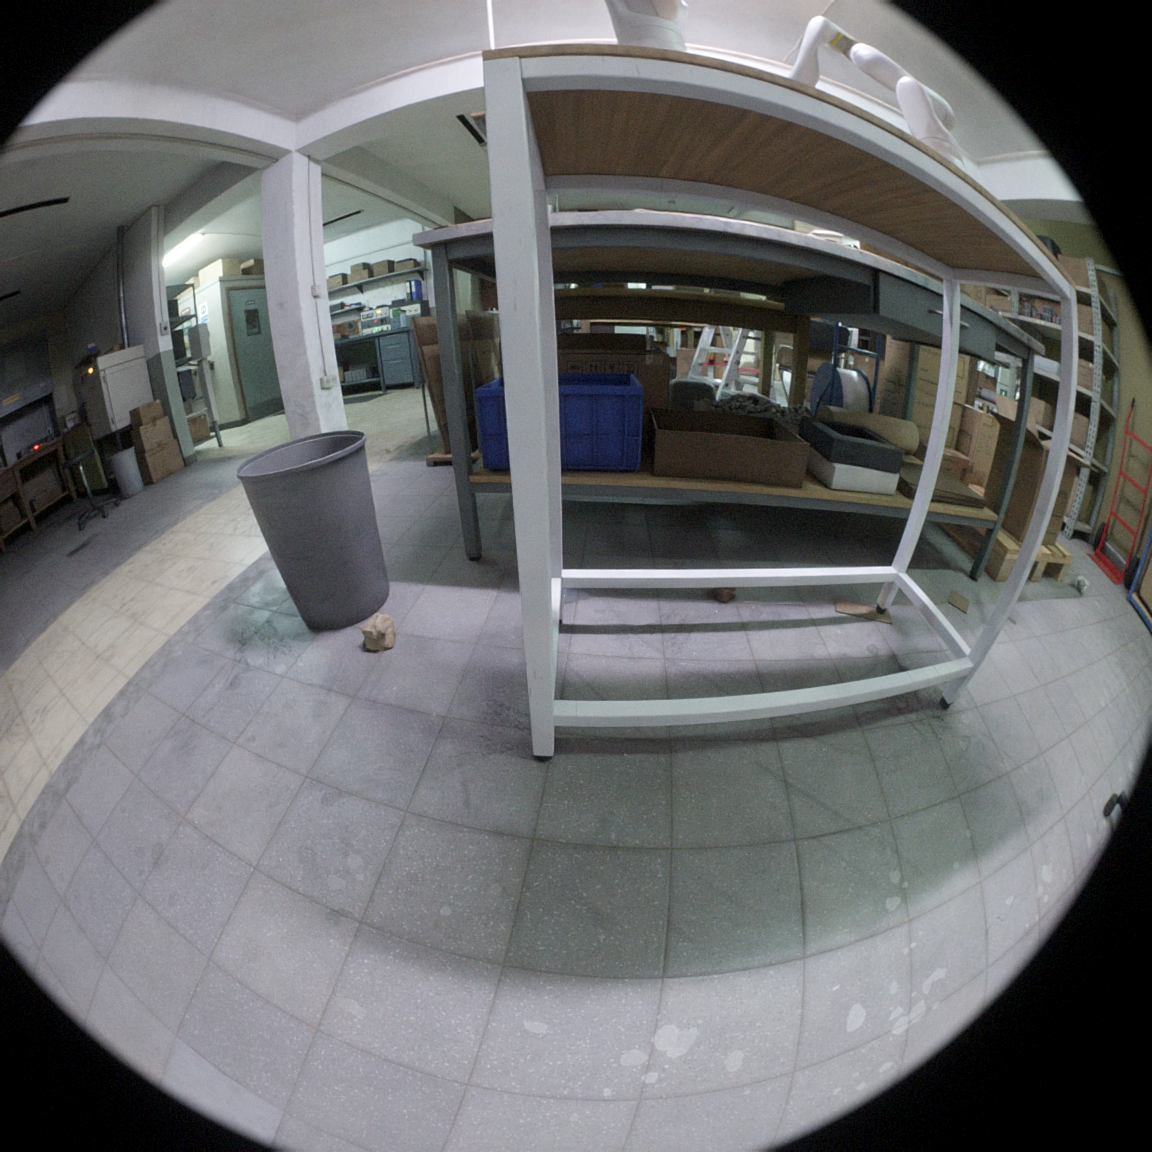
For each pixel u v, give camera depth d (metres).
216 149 1.109
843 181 0.267
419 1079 0.141
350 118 1.425
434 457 1.928
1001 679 0.467
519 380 0.315
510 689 0.742
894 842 0.322
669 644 0.813
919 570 0.913
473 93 1.350
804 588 0.924
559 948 0.330
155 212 1.645
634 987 0.266
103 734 0.531
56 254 1.096
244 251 3.933
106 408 2.081
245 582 1.116
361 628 0.831
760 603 0.895
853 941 0.216
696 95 0.171
